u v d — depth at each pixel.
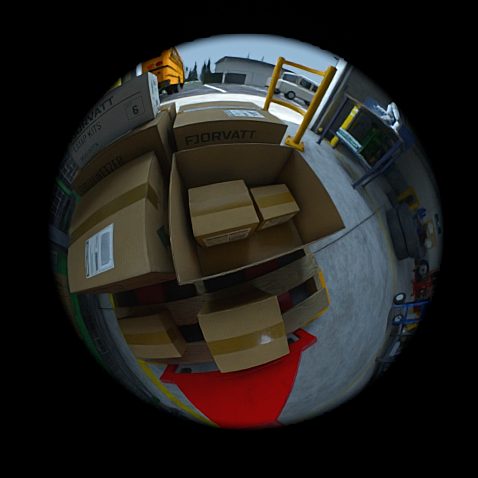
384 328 0.462
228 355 0.192
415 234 0.470
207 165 0.369
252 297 0.311
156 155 0.278
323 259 0.634
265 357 0.199
